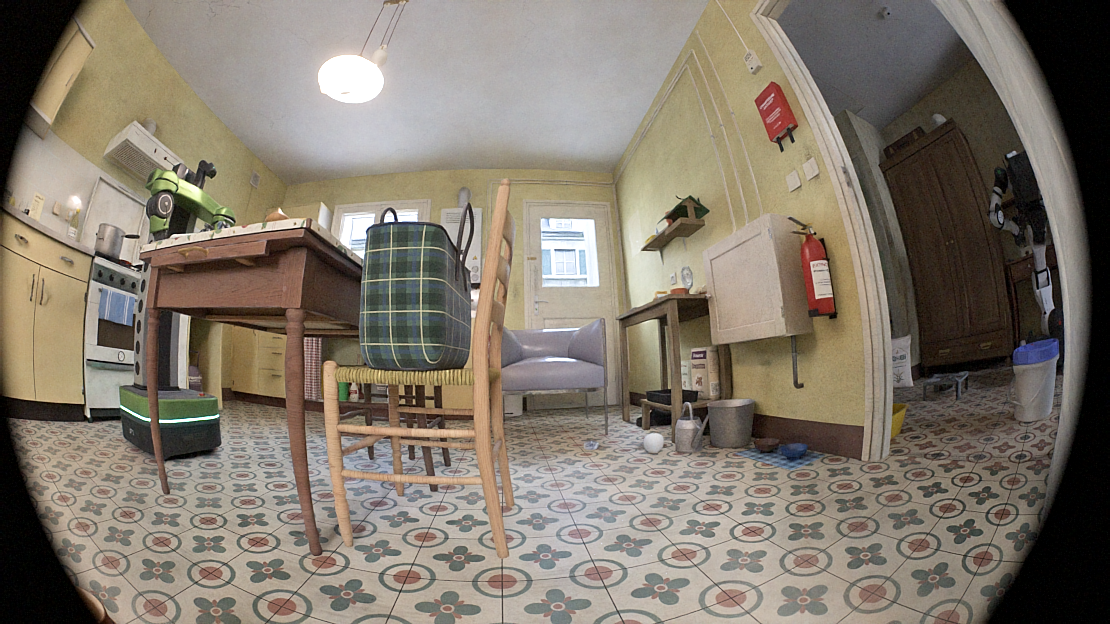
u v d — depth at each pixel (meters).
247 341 2.447
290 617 0.283
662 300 1.766
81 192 0.519
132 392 0.601
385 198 3.437
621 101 2.553
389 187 3.464
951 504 0.255
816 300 0.986
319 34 1.505
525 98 2.526
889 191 1.918
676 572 0.518
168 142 1.319
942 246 1.377
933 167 1.329
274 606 0.292
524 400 3.219
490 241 0.767
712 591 0.424
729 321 1.488
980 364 1.083
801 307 1.122
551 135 3.056
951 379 0.891
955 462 0.385
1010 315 0.685
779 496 0.747
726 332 1.502
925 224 1.540
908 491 0.435
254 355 2.436
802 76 0.989
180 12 0.668
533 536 0.750
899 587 0.178
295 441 0.556
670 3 1.514
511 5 1.600
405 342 0.689
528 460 1.492
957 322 1.237
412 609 0.412
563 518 0.858
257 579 0.343
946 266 1.350
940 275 1.422
